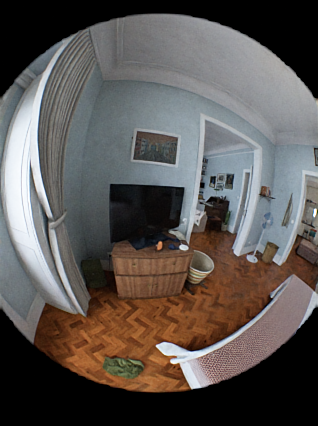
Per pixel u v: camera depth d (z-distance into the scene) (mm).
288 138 1222
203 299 1177
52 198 561
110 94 1033
